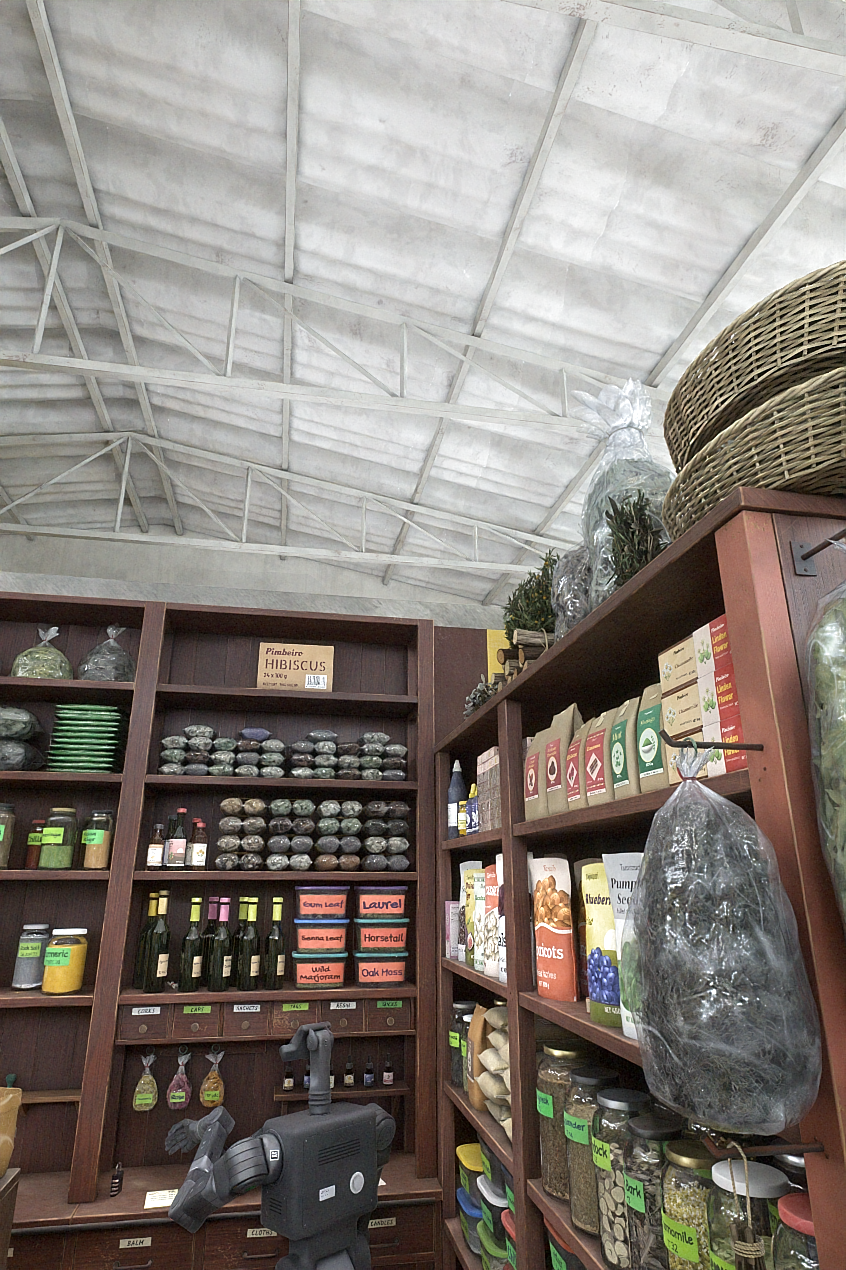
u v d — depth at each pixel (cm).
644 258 385.3
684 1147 114.0
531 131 342.0
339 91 333.3
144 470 688.7
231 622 304.0
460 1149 231.3
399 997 260.2
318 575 800.0
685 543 111.2
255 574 786.8
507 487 609.2
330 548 783.0
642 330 430.7
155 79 341.6
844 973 80.9
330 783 279.2
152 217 415.0
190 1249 220.0
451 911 260.0
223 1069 267.1
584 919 177.9
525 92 336.0
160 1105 260.0
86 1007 265.3
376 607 337.5
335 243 410.5
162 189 398.3
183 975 251.6
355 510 709.8
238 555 790.1
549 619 197.3
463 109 338.2
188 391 563.1
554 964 168.0
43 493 696.4
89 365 385.8
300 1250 186.8
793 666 92.4
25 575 312.2
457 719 327.7
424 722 293.3
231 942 258.9
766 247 363.9
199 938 256.8
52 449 631.7
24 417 593.5
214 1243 221.5
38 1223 213.3
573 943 168.2
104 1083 235.3
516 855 188.1
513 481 596.0
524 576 752.7
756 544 97.4
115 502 751.0
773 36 234.3
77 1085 257.4
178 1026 246.9
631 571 134.4
